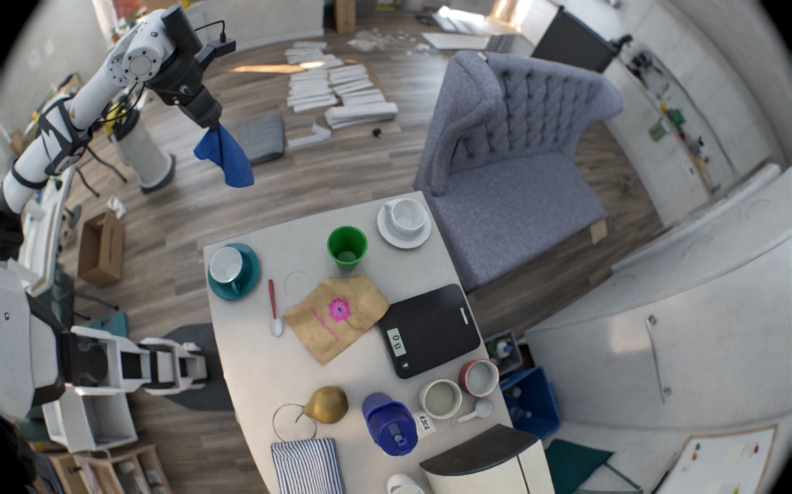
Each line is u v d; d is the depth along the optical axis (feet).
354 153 6.185
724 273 1.320
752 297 0.945
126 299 3.907
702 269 1.750
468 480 1.341
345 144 6.236
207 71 6.517
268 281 1.956
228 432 3.655
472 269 3.908
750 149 3.319
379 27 8.860
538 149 5.003
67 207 3.899
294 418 1.664
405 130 6.756
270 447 1.488
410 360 1.924
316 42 7.778
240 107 6.136
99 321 3.428
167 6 3.978
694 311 1.699
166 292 4.238
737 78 2.750
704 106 4.905
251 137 5.710
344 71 7.207
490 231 4.145
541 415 4.232
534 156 5.068
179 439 3.291
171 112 5.704
